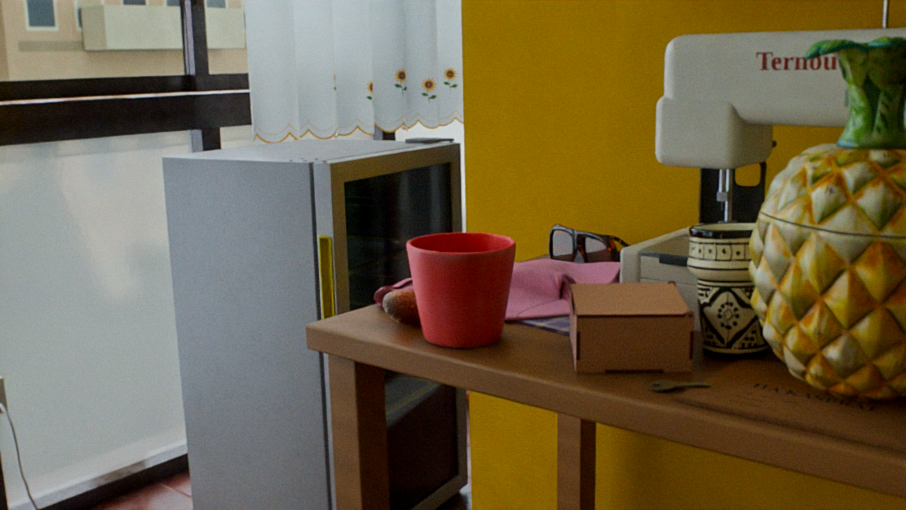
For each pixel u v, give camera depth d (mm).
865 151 665
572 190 1411
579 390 765
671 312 787
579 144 1389
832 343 665
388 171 1872
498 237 928
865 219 636
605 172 1369
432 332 886
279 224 1799
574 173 1403
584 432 1351
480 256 846
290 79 2382
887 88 665
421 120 2848
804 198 670
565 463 1372
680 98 935
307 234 1767
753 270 743
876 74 661
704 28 1233
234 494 2014
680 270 913
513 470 1584
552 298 1034
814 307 665
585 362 798
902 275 628
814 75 845
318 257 1763
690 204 1290
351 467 996
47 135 2045
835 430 650
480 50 1476
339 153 1901
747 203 1086
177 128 2305
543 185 1443
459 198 2125
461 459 2240
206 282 1934
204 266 1928
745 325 806
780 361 817
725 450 688
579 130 1385
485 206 1524
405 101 2728
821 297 660
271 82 2380
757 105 885
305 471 1889
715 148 917
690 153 935
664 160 957
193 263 1944
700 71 916
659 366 795
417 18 2786
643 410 728
